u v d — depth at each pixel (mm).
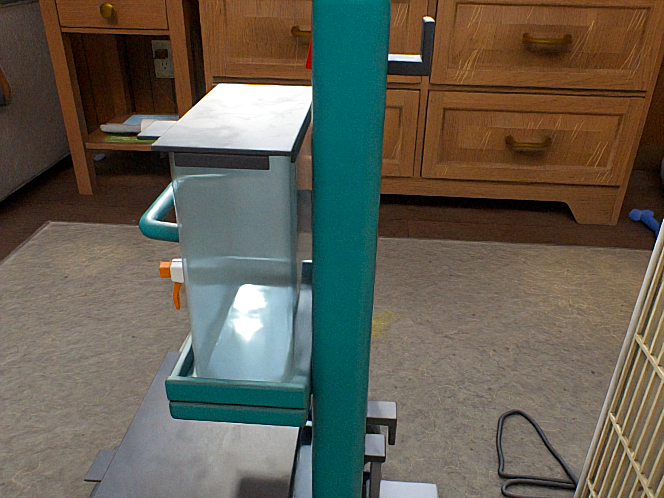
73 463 787
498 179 1446
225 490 501
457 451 818
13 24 1414
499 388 935
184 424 568
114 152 1924
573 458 811
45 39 1558
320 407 454
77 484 758
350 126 344
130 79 1846
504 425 864
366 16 314
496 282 1225
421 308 1134
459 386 938
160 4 1358
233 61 1354
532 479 771
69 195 1603
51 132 1605
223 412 428
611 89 1324
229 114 406
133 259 1283
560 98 1341
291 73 1357
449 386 937
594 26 1264
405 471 786
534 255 1334
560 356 1010
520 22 1272
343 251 384
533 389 935
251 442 550
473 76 1331
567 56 1300
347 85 332
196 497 495
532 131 1383
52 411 872
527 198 1479
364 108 338
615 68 1309
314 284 404
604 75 1310
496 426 862
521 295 1182
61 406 882
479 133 1395
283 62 1347
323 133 348
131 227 1423
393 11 1282
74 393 907
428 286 1206
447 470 789
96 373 949
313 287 406
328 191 365
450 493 756
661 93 1754
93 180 1610
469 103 1361
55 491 748
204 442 548
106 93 1873
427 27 369
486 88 1354
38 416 863
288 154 340
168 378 420
